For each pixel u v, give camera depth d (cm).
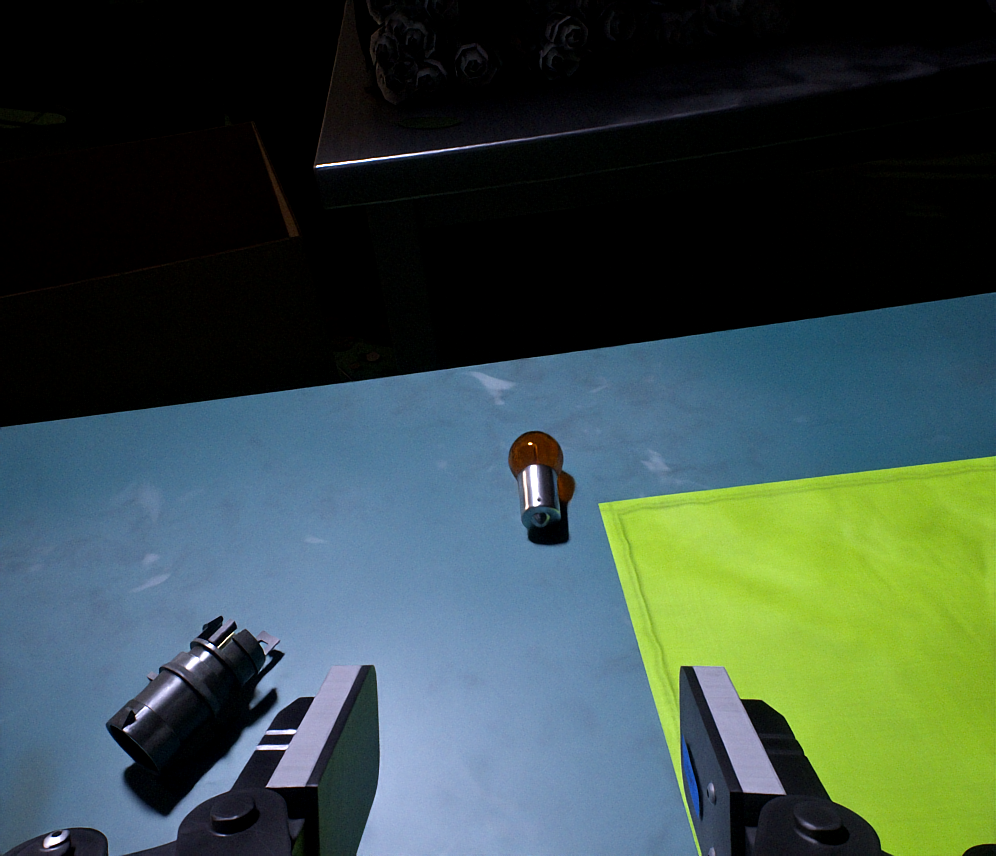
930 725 25.5
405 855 24.0
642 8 79.4
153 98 247.8
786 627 28.6
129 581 33.7
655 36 76.8
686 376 40.9
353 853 13.2
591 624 29.5
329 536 34.5
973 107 66.7
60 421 43.4
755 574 30.5
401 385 42.9
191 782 26.5
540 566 31.9
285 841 10.0
